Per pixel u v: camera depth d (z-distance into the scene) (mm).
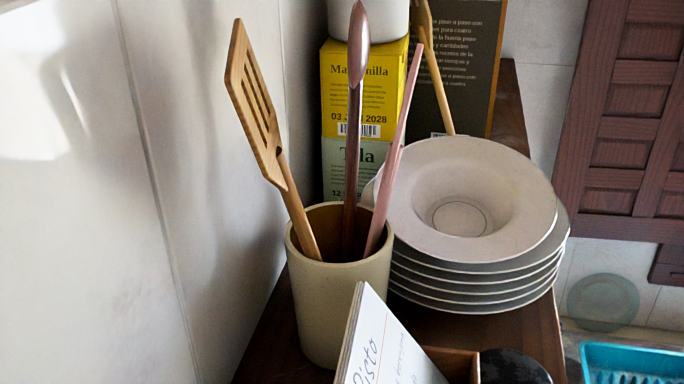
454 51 725
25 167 222
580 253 1531
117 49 276
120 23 276
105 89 269
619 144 1252
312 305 452
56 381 253
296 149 623
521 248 470
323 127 649
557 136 1370
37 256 234
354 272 424
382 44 614
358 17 409
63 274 252
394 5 593
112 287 292
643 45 1132
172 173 345
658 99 1185
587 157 1278
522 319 542
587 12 1119
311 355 493
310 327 471
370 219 487
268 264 561
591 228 1376
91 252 271
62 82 239
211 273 420
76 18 243
